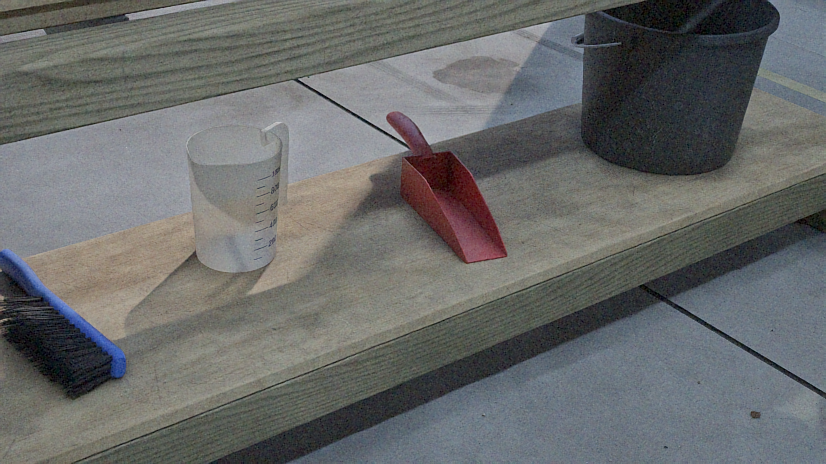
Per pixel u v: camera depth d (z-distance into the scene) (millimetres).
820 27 3077
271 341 1376
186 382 1300
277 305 1442
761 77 2748
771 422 1630
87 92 1048
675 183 1789
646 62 1724
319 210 1654
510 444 1558
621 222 1673
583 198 1730
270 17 1141
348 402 1423
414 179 1654
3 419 1229
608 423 1608
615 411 1632
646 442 1577
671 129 1767
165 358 1336
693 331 1814
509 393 1653
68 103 1041
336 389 1401
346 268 1525
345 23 1190
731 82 1744
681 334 1805
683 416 1630
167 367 1322
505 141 1884
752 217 1814
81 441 1206
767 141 1940
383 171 1769
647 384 1690
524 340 1768
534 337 1776
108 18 1112
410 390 1647
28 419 1231
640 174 1809
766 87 2696
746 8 1871
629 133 1792
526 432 1582
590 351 1753
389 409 1608
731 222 1783
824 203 1932
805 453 1576
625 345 1771
